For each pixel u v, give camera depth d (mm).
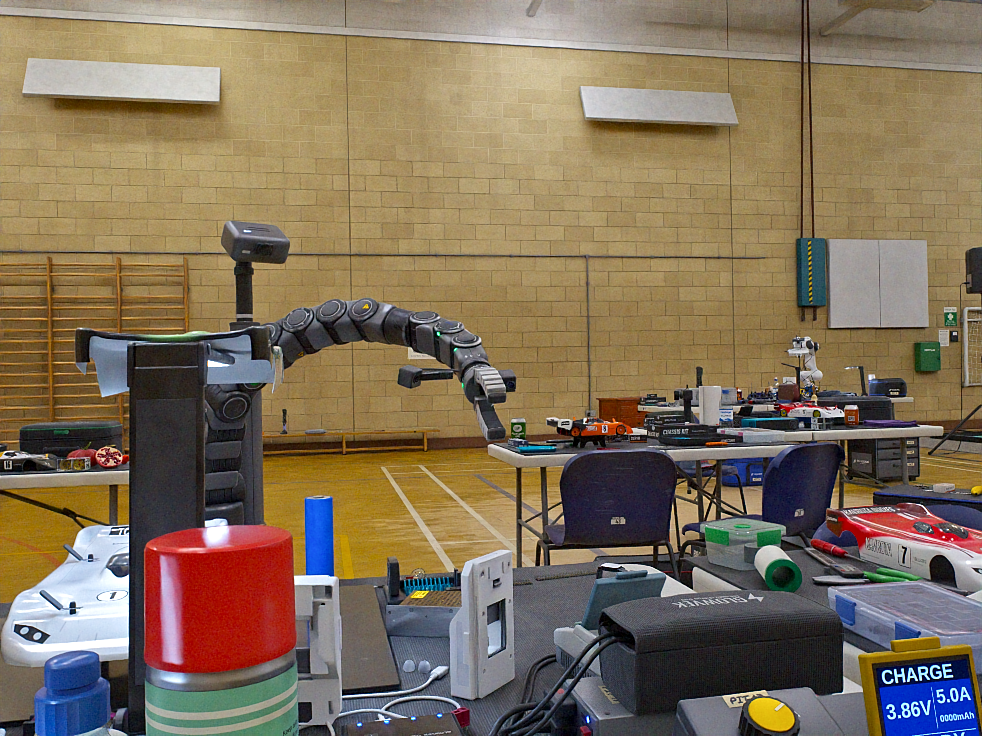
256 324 1479
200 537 379
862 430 4222
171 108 11476
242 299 1476
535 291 12478
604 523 2926
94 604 801
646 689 649
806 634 677
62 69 11009
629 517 2931
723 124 12696
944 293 13853
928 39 13817
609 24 12727
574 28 12617
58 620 773
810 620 679
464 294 12266
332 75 11906
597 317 12666
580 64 12633
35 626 765
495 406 12350
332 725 747
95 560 949
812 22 13400
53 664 383
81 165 11247
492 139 12360
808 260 13222
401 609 1000
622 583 795
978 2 12203
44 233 11153
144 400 712
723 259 13077
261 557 360
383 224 12038
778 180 13270
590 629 824
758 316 13190
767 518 2939
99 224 11288
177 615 349
